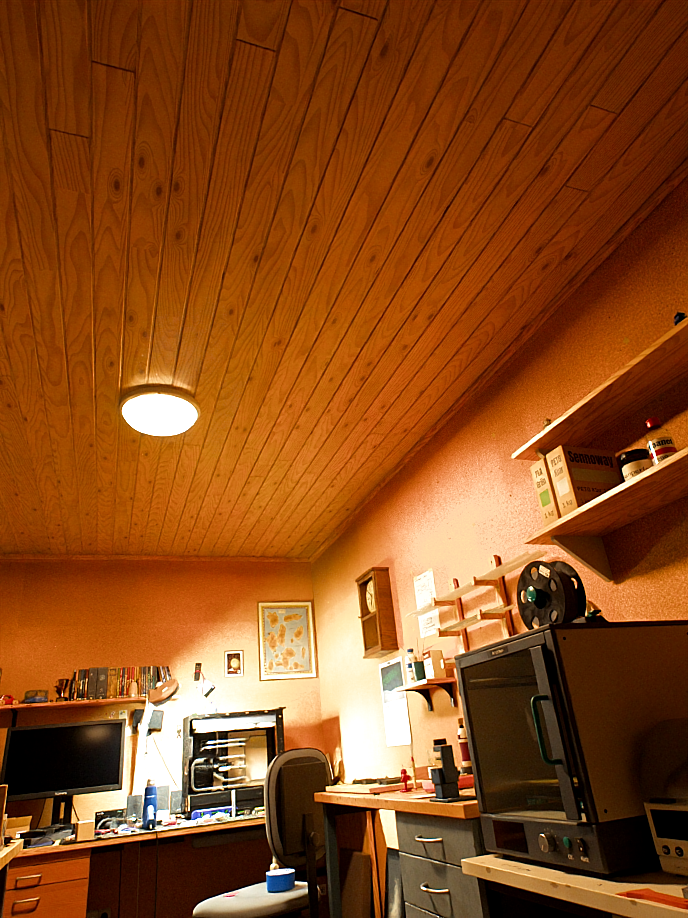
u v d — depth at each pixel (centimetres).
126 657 407.0
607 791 117.9
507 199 176.9
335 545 429.3
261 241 182.7
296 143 154.9
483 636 251.5
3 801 151.2
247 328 218.7
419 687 280.3
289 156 157.8
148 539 408.1
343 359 241.5
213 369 239.5
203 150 153.9
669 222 176.9
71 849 283.9
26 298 195.1
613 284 196.1
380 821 331.7
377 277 201.3
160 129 147.8
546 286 213.1
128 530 389.5
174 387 248.3
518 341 237.4
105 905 348.0
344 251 189.4
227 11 126.0
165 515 372.5
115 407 257.7
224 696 417.0
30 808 355.5
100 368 232.1
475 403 269.0
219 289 200.3
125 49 130.8
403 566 325.6
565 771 120.7
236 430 285.2
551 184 173.5
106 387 243.8
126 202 165.8
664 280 177.2
